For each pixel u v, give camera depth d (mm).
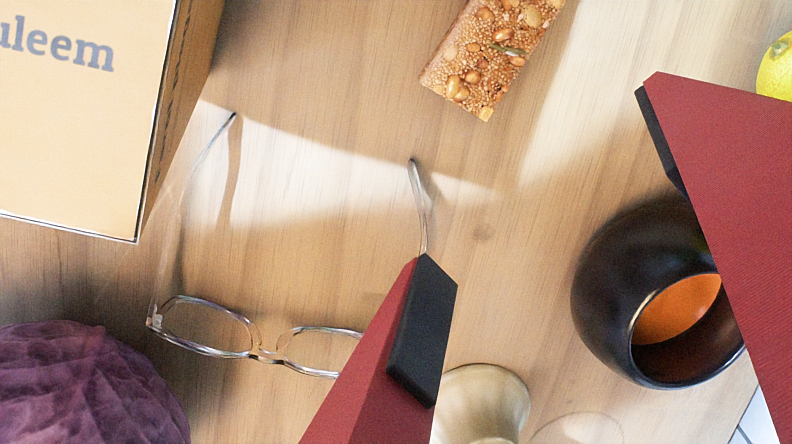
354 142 411
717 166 71
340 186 422
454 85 389
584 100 415
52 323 381
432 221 438
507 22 378
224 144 403
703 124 81
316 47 386
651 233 416
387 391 100
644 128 426
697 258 399
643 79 413
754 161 66
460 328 474
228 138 402
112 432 342
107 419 344
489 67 387
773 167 63
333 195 424
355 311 460
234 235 428
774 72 376
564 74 407
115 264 428
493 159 425
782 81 371
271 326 458
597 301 425
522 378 498
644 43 403
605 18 395
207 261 434
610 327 418
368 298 457
